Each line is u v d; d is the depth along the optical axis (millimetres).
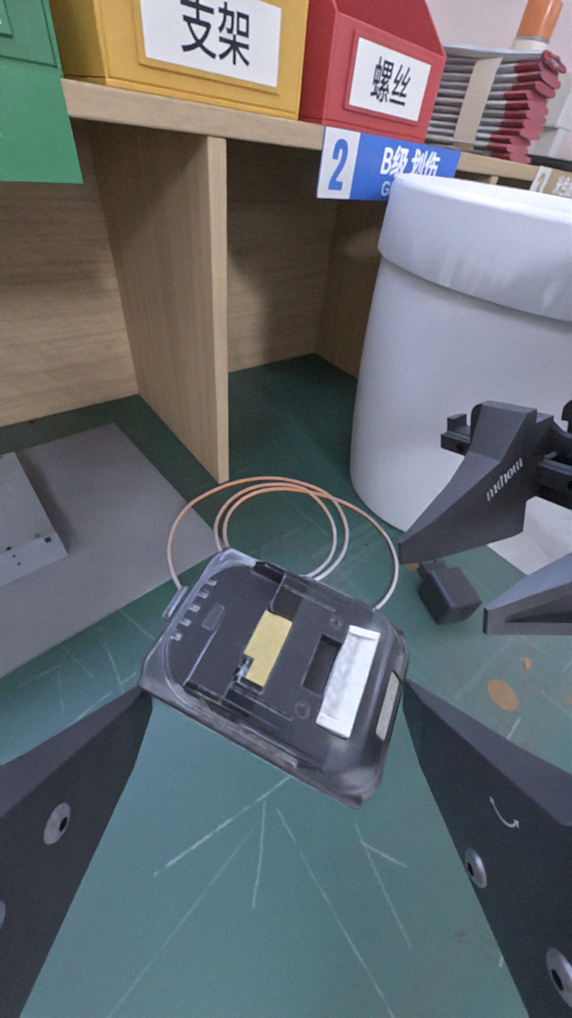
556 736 315
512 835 67
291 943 217
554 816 59
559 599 108
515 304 248
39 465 465
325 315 747
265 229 578
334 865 243
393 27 360
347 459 555
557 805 61
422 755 98
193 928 217
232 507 453
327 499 489
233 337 662
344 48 282
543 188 525
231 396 643
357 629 98
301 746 82
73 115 207
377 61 300
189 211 303
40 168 210
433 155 373
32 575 359
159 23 215
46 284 451
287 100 281
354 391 708
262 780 271
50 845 69
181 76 237
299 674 91
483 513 153
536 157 707
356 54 288
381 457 409
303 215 603
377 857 248
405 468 390
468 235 246
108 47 210
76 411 561
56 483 447
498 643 370
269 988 205
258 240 582
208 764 274
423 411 337
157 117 229
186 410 475
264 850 244
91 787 80
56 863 70
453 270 261
